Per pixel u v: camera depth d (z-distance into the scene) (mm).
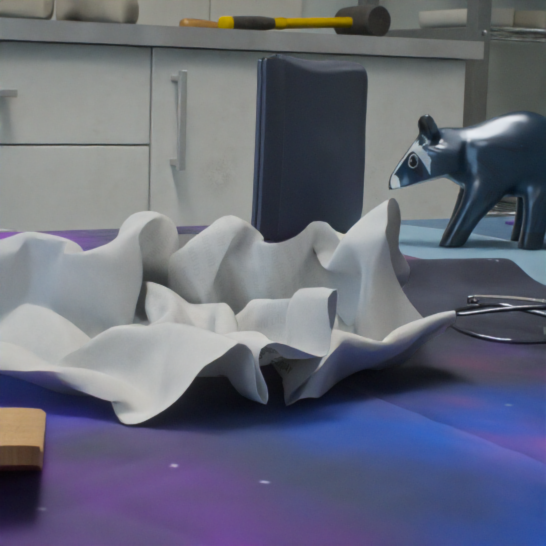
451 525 280
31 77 1902
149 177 2021
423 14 2787
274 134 741
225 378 407
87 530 266
